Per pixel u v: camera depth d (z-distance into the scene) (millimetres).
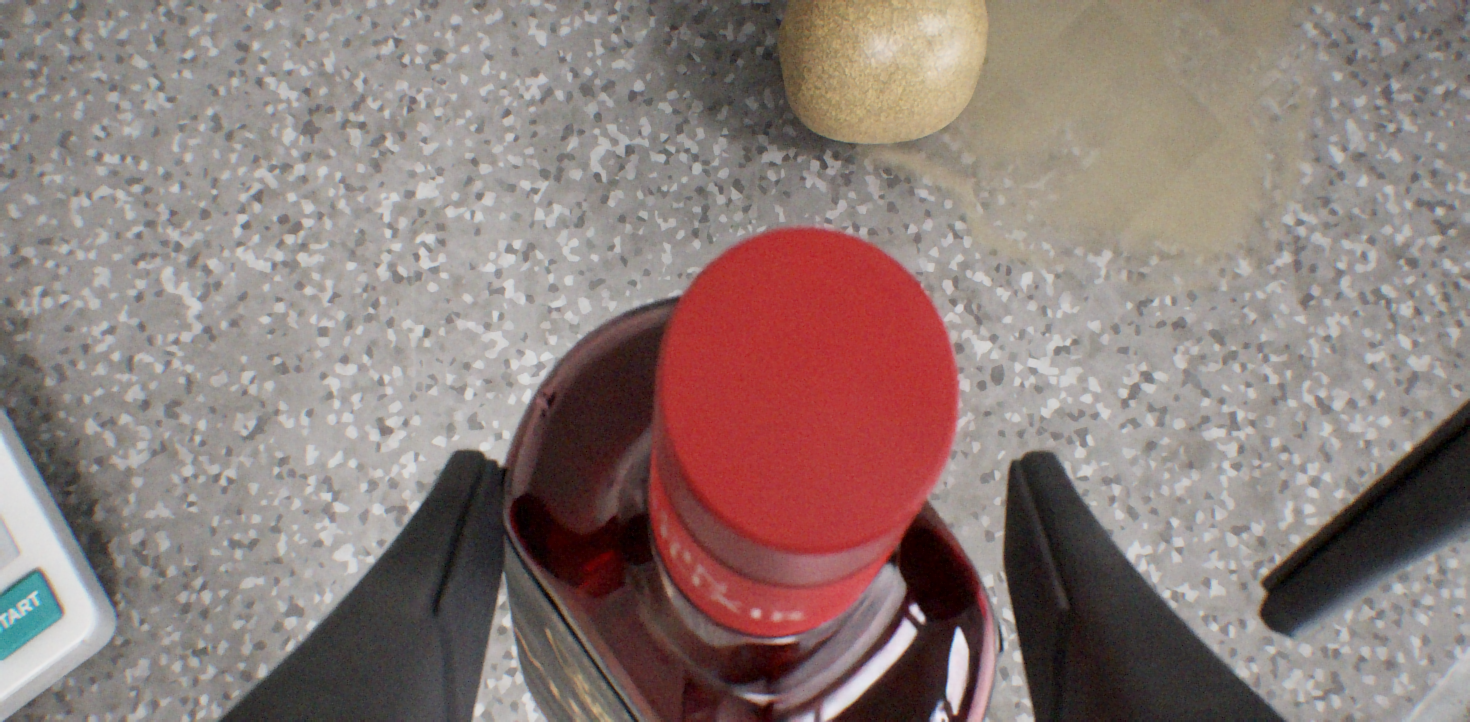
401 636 129
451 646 136
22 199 426
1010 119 429
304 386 411
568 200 424
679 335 112
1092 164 424
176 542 400
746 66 434
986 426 405
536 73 434
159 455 406
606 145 428
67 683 391
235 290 418
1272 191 422
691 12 439
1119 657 126
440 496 151
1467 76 430
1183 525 398
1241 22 435
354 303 417
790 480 110
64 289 419
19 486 381
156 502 403
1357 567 131
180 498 403
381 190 425
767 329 112
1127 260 417
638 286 417
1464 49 432
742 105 431
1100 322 413
